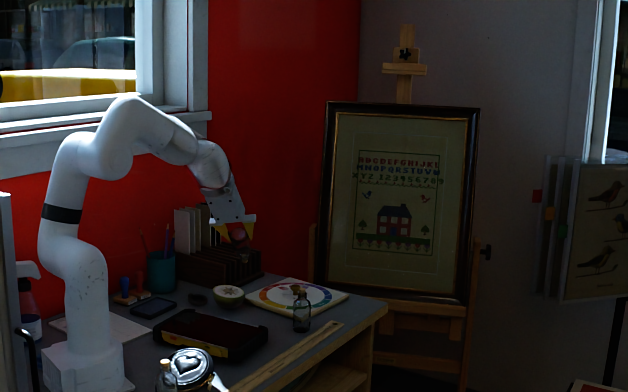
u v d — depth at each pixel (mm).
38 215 1490
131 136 1187
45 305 1540
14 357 835
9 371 836
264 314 1609
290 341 1467
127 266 1751
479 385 2599
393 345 2789
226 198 1421
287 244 2398
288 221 2382
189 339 1384
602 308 2281
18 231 1450
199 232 1833
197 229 1835
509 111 2349
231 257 1794
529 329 2446
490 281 2501
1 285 811
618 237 1971
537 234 1984
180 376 1238
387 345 2805
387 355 2278
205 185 1371
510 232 2425
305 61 2324
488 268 2497
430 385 2716
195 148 1292
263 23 2091
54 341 1422
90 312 1176
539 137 2306
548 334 2408
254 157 2156
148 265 1710
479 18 2348
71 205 1255
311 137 2430
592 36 2130
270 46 2140
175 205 1875
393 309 2105
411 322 2187
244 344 1361
